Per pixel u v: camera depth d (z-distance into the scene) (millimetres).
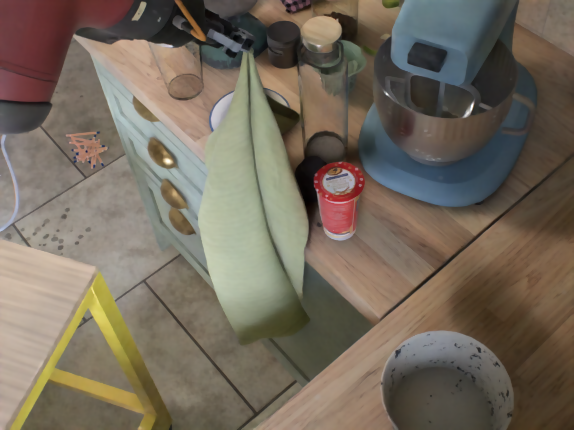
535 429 908
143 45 1398
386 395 896
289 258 1158
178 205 1661
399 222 1112
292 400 948
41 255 1310
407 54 951
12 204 2336
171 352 1986
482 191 1105
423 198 1113
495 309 1013
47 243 2234
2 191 2371
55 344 1208
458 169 1124
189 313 2057
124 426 1866
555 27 1311
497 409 898
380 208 1130
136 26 721
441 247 1080
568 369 954
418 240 1090
